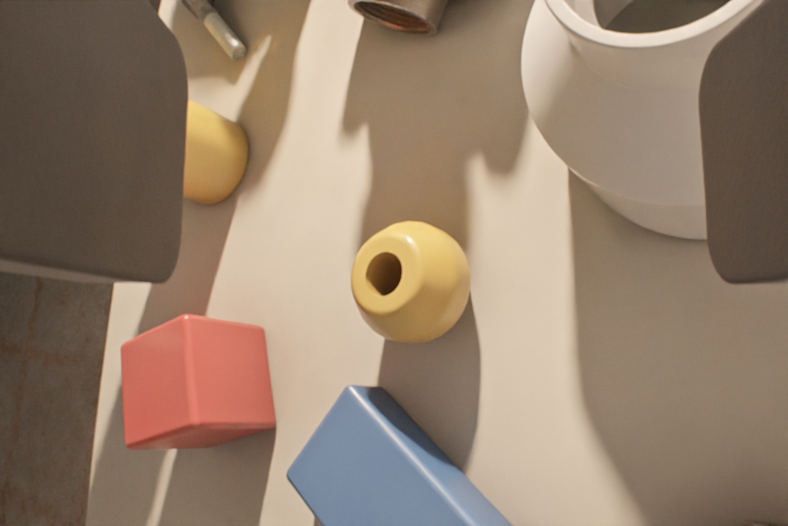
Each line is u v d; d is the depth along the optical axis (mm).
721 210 56
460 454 219
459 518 191
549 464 202
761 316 178
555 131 177
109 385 335
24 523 1229
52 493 1193
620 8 219
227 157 300
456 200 243
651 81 142
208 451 284
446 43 262
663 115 148
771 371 173
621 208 187
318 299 269
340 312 261
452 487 200
